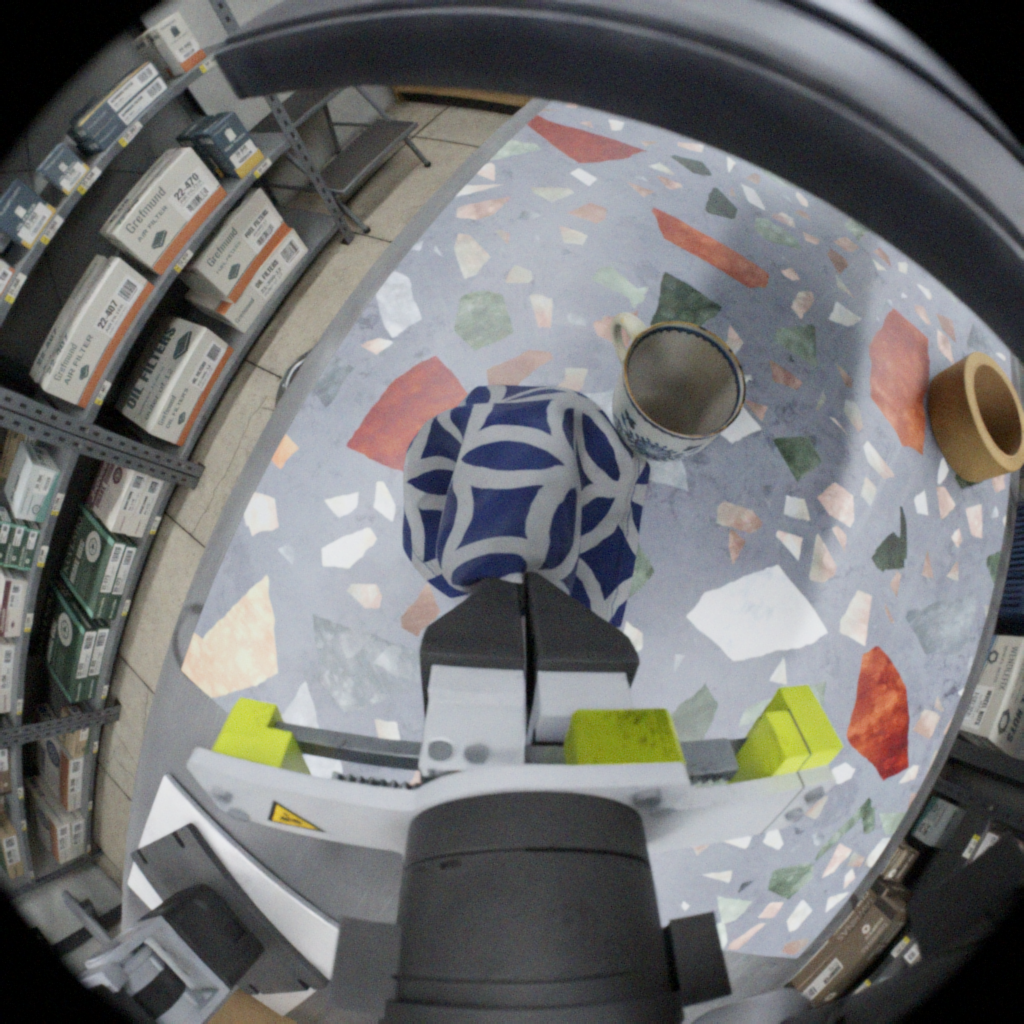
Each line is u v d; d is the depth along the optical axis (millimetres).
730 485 257
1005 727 662
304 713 255
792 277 273
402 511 267
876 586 241
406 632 258
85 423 748
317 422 279
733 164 291
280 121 756
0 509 606
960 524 240
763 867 221
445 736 93
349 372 282
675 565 253
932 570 238
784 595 246
